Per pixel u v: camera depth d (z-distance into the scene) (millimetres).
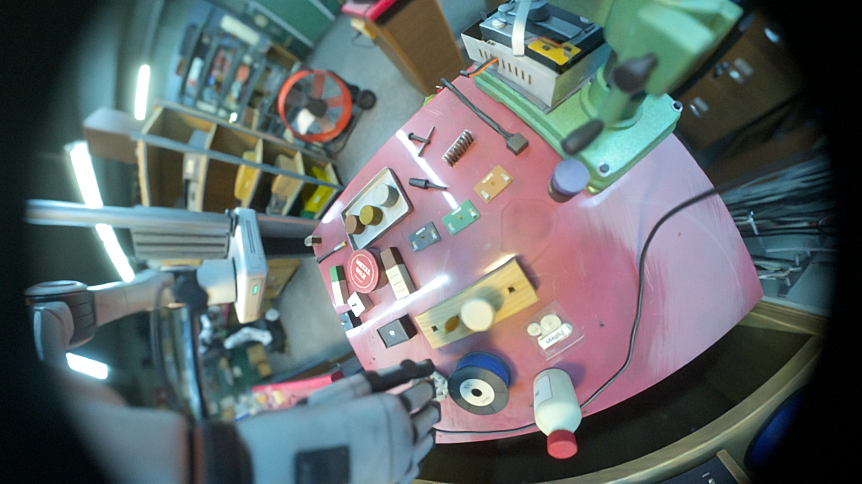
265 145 1114
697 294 119
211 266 364
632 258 175
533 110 204
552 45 131
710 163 413
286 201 1343
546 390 176
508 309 215
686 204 84
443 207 308
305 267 1964
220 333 2541
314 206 1584
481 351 265
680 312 131
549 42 135
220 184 1064
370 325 376
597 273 198
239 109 1870
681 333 125
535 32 141
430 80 1012
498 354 253
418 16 613
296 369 2240
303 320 2012
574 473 222
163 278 216
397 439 102
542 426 141
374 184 378
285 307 2303
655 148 155
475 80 264
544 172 236
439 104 319
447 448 343
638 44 53
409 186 341
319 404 100
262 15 1734
